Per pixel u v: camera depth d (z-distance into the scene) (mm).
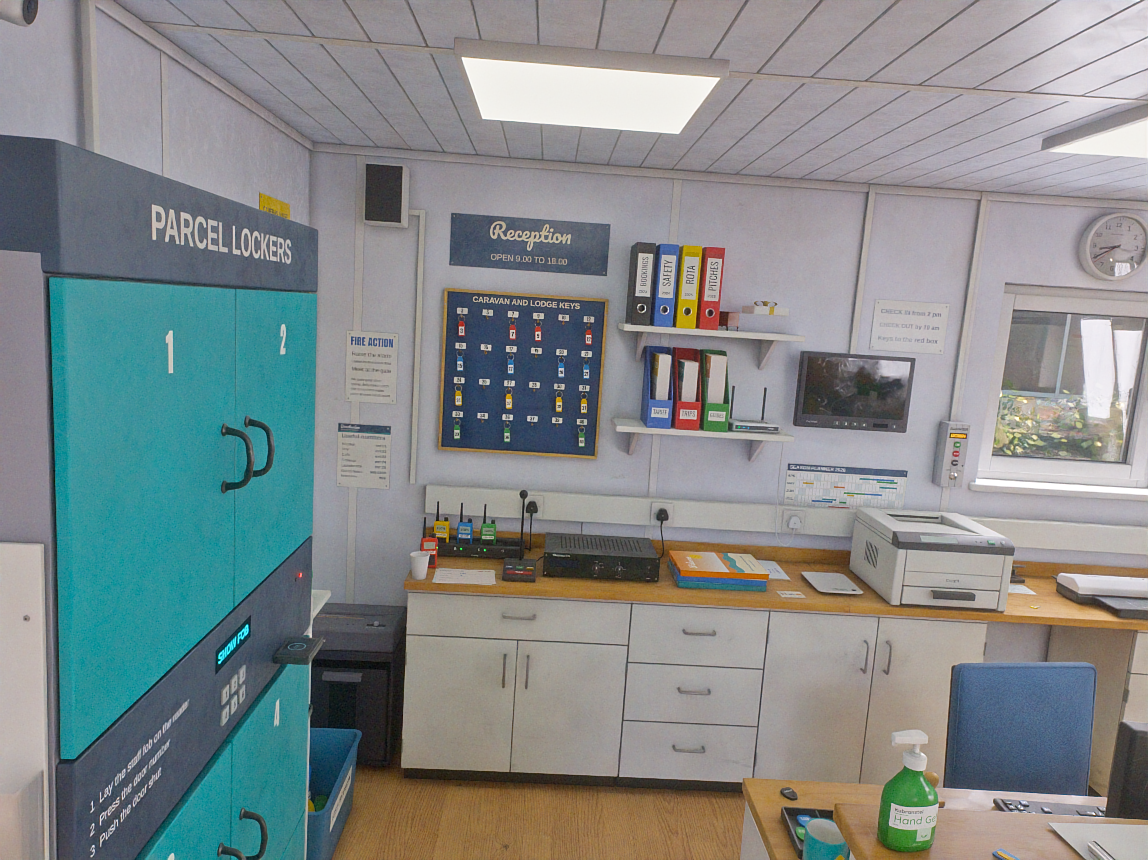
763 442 3144
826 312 3238
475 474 3290
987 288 3245
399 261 3155
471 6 1566
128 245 938
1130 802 1363
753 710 2978
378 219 3022
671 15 1534
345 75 2109
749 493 3339
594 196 3142
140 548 1009
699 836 2821
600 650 2924
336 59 1973
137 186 951
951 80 1823
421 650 2902
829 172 2983
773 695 2971
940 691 2990
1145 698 3019
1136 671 3002
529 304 3178
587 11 1542
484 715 2946
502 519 3321
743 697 2969
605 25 1610
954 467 3273
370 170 2996
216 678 1283
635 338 3229
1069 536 3358
